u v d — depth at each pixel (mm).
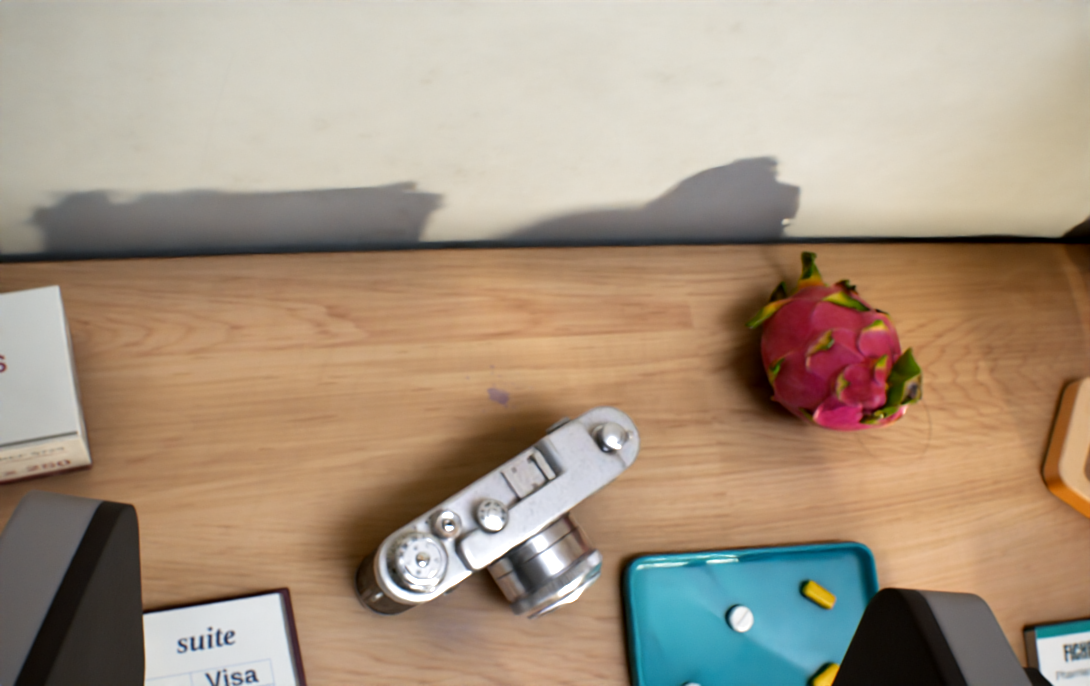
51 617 57
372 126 451
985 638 69
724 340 614
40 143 415
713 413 596
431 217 550
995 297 691
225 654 463
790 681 554
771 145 527
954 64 469
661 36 417
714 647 548
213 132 433
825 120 508
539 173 520
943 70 473
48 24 344
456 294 572
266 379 526
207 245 538
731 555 558
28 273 505
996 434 654
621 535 556
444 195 527
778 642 560
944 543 616
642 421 581
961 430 646
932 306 671
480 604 522
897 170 578
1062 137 563
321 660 490
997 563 623
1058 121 542
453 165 498
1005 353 678
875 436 625
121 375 504
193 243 533
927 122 524
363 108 436
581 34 408
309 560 504
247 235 534
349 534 514
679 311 611
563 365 578
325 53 393
